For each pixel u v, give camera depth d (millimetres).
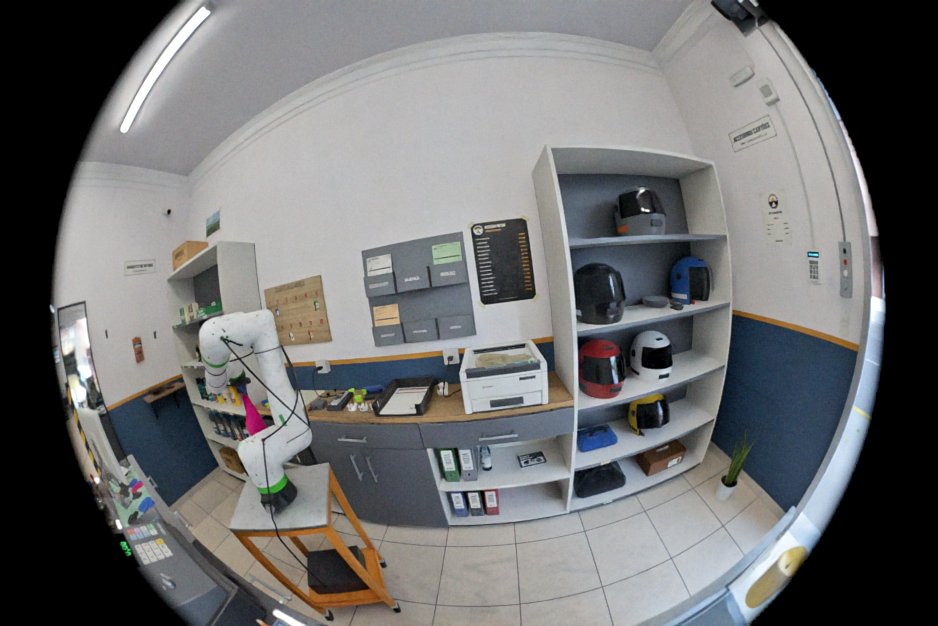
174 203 1211
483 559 982
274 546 876
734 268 1012
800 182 319
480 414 1067
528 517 1162
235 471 1425
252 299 1367
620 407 1376
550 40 1018
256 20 363
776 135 355
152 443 736
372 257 1351
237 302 1225
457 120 1215
